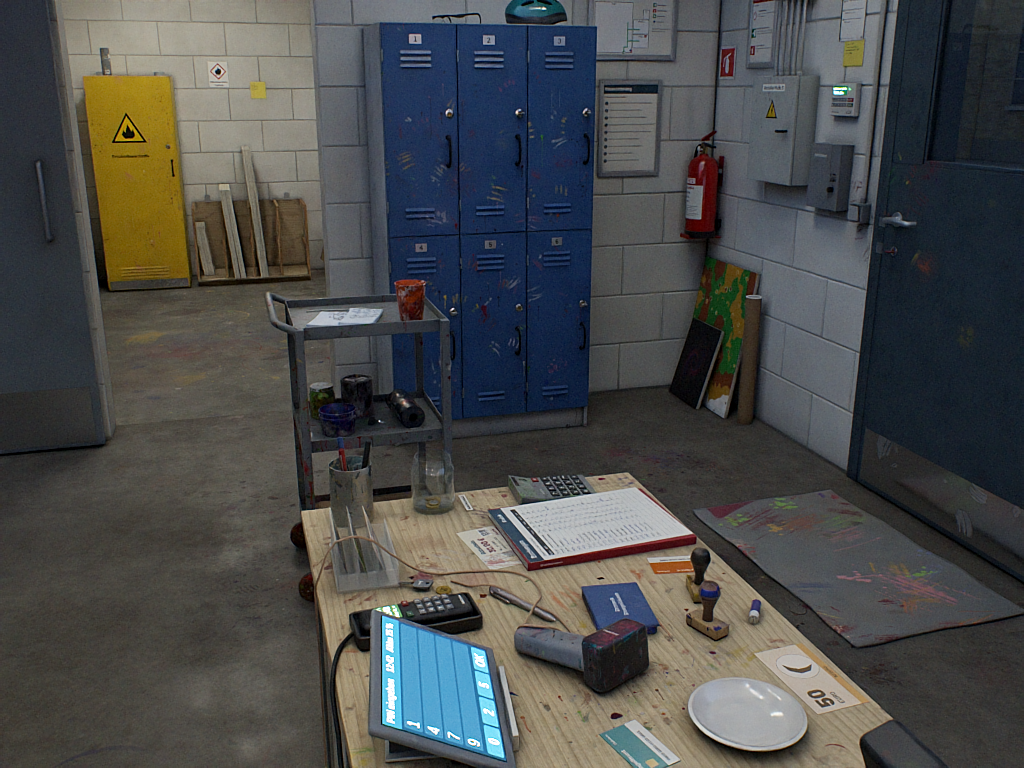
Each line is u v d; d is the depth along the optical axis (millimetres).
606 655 1192
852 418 3792
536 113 3925
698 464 3971
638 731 1138
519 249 4068
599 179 4568
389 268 3927
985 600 2892
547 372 4267
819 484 3769
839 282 3807
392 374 4084
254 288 7511
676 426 4421
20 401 4018
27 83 3701
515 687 1224
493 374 4195
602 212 4619
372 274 4383
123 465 3965
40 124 3753
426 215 3910
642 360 4909
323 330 2676
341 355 4448
